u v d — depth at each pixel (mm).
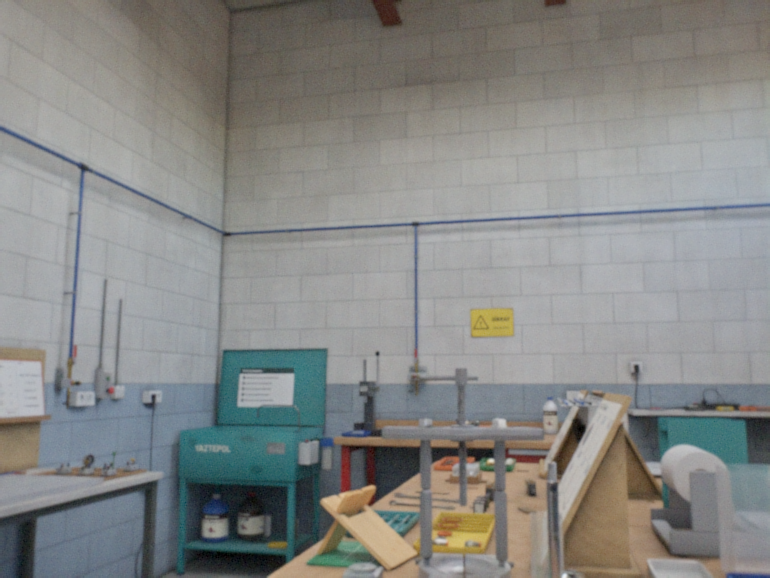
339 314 4956
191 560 4659
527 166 4784
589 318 4545
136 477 2910
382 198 5002
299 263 5083
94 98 3798
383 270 4924
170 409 4461
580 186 4679
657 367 4405
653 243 4517
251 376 4978
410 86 5072
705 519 1252
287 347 5014
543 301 4631
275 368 4949
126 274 4037
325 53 5274
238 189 5286
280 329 5046
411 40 5121
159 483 4308
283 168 5222
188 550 4625
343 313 4949
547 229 4691
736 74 4542
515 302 4673
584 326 4546
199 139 4955
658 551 1294
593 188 4657
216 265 5151
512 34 4943
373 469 4645
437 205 4897
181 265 4653
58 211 3486
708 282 4404
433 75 5042
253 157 5294
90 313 3706
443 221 4797
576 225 4649
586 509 1155
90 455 3055
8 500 2254
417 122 5020
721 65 4573
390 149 5040
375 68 5158
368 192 5033
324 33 5300
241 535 4491
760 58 4521
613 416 1180
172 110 4603
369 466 4654
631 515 1652
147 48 4331
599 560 1140
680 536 1257
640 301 4485
